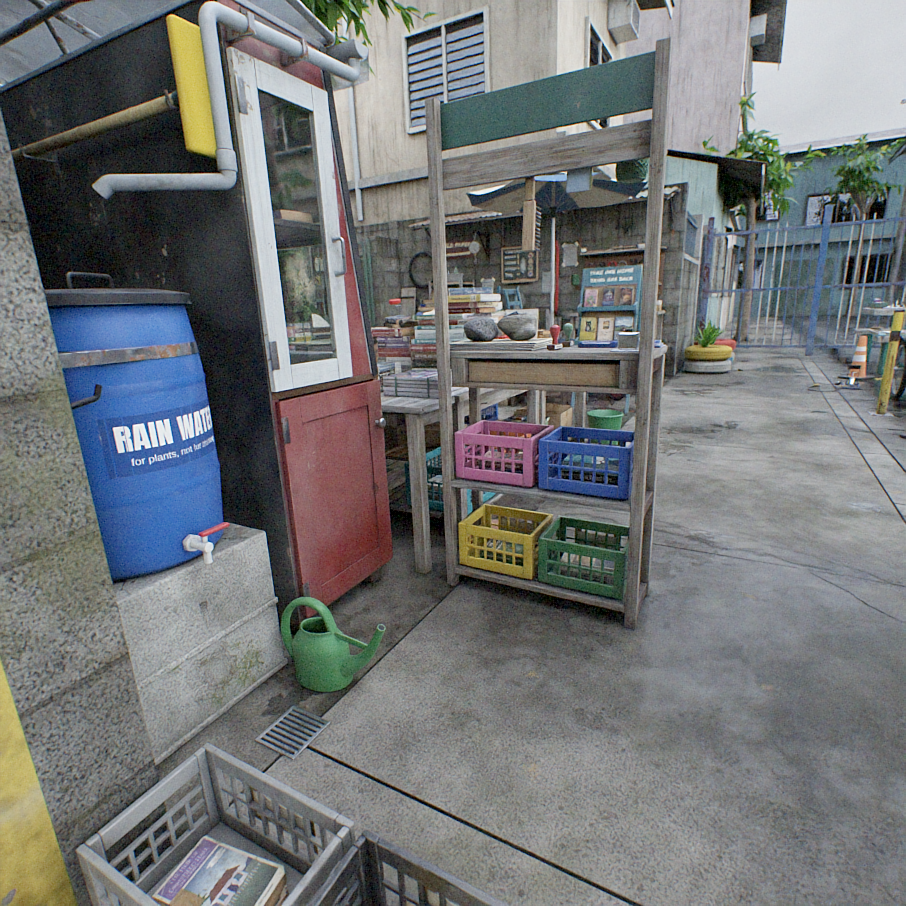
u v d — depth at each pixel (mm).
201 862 879
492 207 5197
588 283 4693
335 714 1274
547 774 1089
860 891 854
